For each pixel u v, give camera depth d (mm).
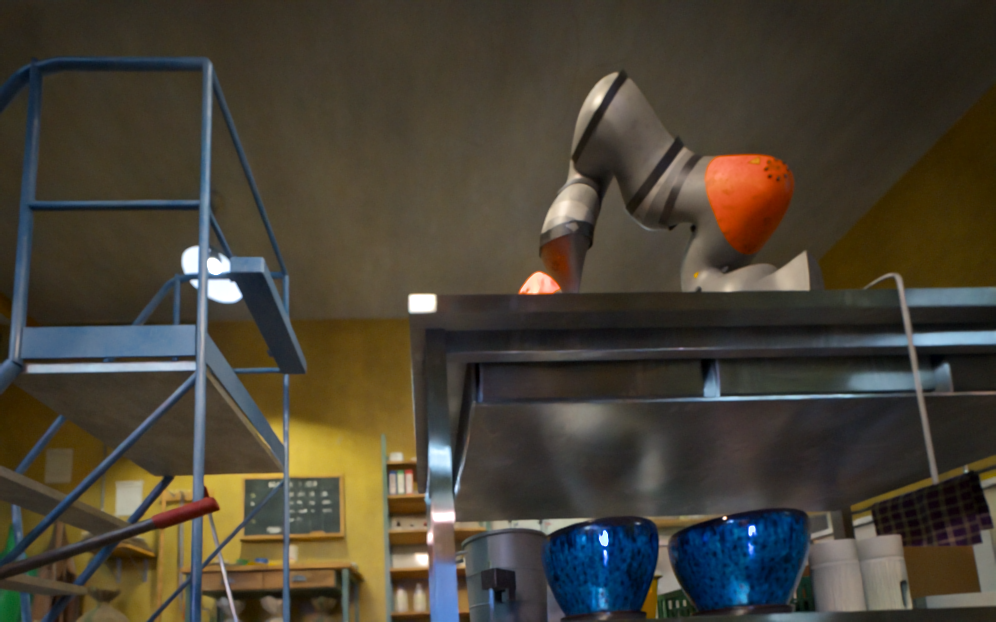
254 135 2067
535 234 2614
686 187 853
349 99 1948
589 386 733
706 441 872
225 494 3032
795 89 1974
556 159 2219
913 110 2071
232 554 2984
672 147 845
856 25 1776
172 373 971
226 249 1096
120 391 1027
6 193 2276
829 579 826
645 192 895
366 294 2999
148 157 2140
